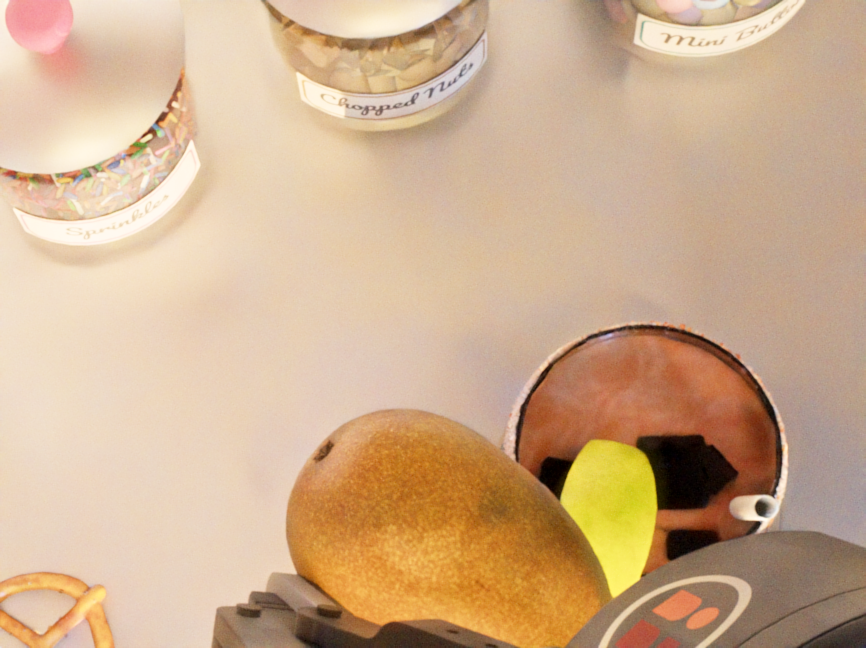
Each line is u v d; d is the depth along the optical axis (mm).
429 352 798
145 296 823
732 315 783
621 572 636
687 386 674
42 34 732
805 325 778
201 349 813
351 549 464
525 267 801
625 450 656
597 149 809
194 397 809
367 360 801
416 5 739
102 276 828
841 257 783
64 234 809
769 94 804
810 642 269
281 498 793
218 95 840
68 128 747
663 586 305
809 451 766
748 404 669
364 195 819
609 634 303
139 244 829
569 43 822
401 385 797
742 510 636
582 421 676
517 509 467
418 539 460
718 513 662
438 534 460
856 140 794
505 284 801
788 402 772
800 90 802
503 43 827
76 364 820
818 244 785
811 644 269
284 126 832
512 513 466
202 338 814
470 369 794
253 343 811
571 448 675
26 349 825
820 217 788
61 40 737
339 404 799
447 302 802
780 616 280
